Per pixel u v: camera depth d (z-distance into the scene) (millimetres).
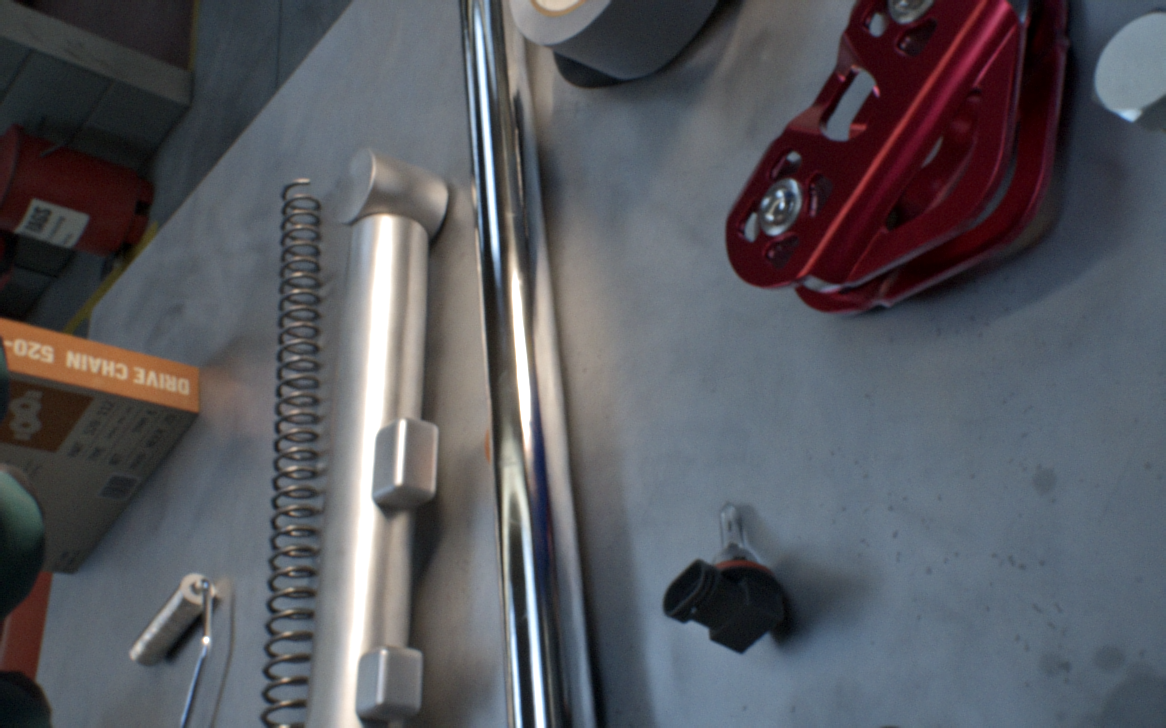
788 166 473
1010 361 418
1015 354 417
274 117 1015
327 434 802
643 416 559
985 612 403
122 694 954
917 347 449
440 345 717
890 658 426
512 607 538
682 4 562
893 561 434
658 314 569
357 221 726
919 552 427
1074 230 412
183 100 4237
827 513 462
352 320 697
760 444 498
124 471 1020
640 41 572
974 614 405
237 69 3971
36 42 4001
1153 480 371
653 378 560
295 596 763
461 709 612
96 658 1016
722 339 531
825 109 462
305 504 772
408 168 737
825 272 436
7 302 5194
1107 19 423
